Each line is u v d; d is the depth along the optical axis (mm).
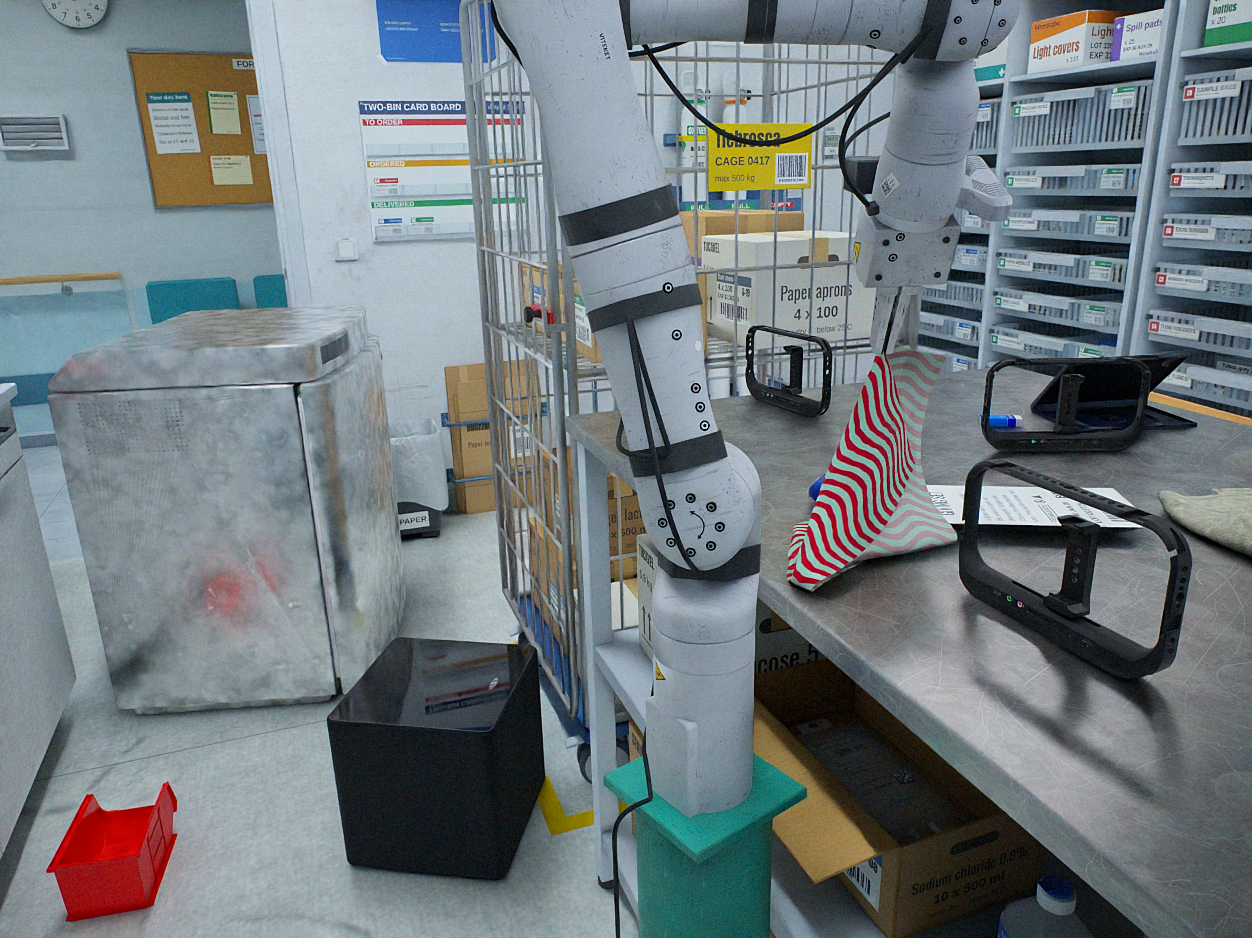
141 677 2333
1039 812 566
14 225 4639
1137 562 903
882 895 971
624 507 2190
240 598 2293
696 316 701
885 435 923
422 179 3410
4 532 2001
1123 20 2941
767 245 1825
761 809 821
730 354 4078
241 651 2337
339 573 2303
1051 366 3798
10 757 1862
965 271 4302
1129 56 2938
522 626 2346
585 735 1956
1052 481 750
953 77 736
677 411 700
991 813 1085
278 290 5058
